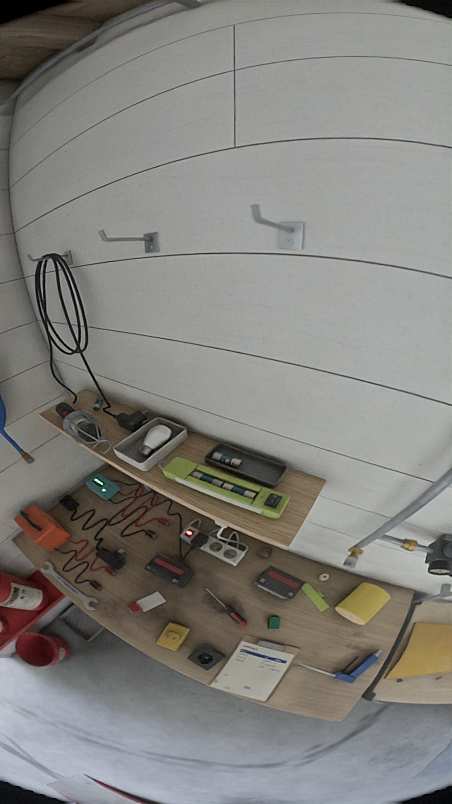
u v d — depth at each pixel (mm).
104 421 536
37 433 699
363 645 401
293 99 89
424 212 134
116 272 339
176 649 410
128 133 164
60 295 369
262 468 426
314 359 283
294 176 159
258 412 382
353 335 243
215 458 433
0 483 614
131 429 495
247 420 405
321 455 374
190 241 255
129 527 781
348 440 330
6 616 537
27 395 634
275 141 136
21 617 557
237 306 287
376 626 450
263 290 259
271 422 382
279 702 260
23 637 634
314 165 144
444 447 259
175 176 199
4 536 639
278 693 290
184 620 507
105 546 706
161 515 832
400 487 332
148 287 330
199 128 143
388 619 462
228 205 206
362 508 405
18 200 321
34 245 390
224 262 256
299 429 363
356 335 241
